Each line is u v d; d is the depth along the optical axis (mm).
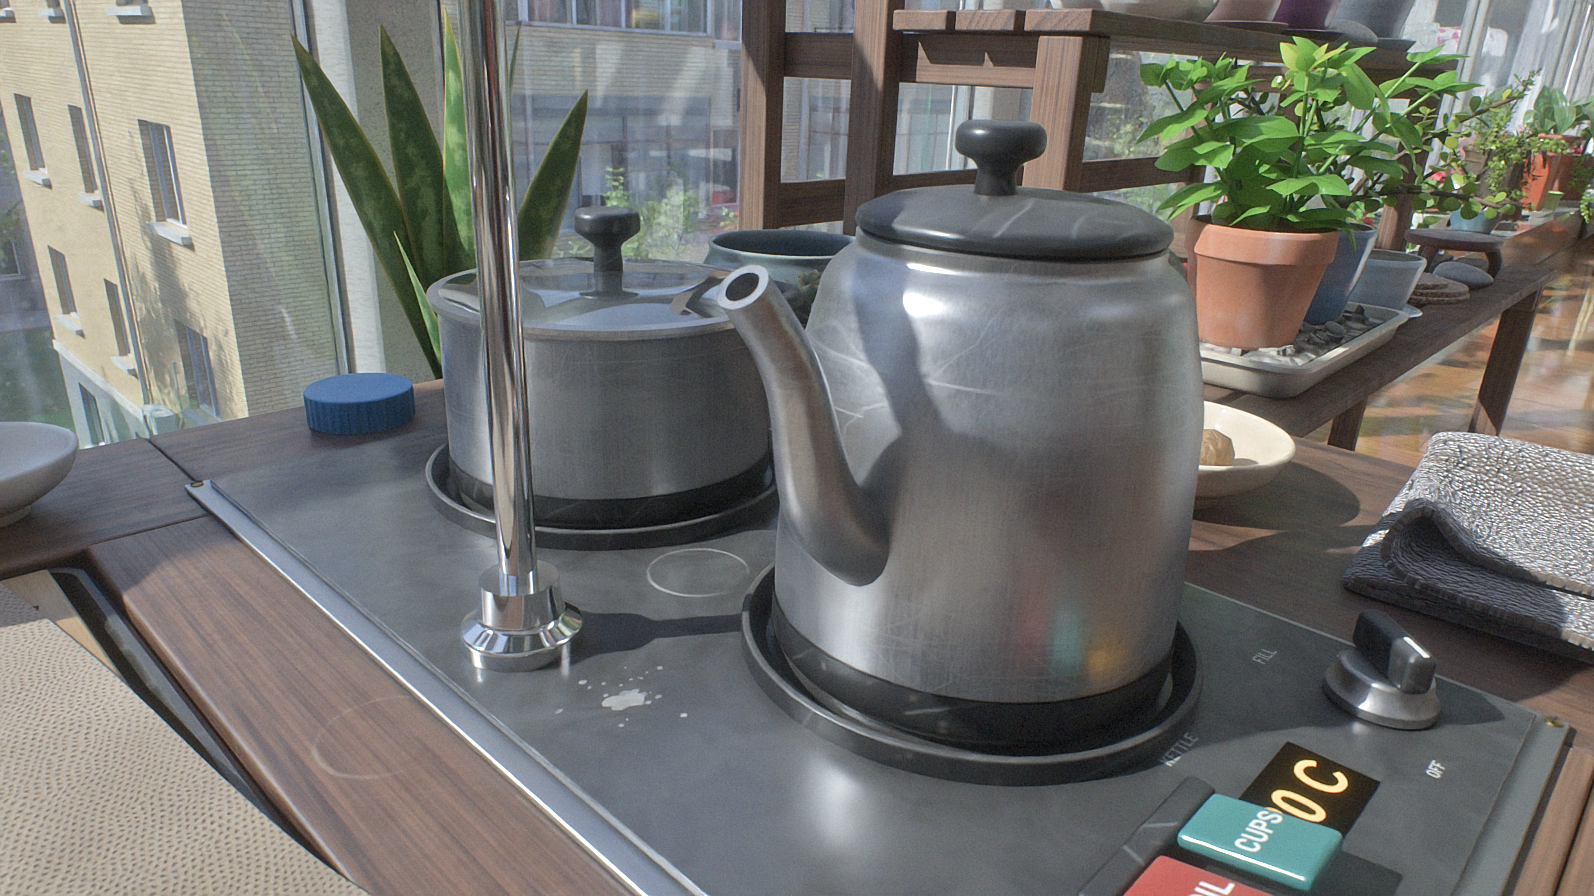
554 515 384
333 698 296
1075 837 245
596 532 376
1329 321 775
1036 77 675
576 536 375
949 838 243
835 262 282
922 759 263
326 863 241
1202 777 268
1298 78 678
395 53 876
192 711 294
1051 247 242
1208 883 215
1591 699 321
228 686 299
